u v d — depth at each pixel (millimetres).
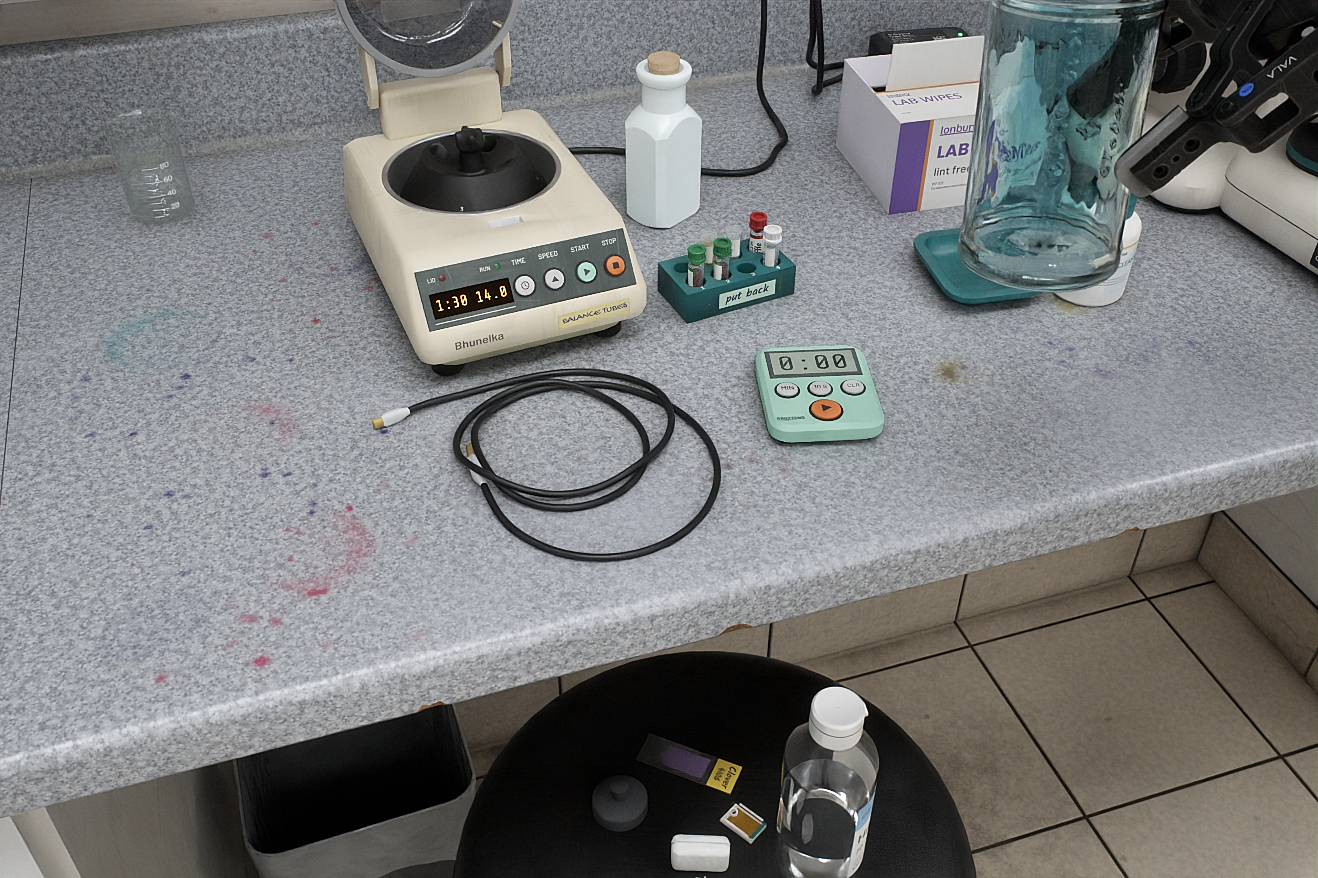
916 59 986
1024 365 855
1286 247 945
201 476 763
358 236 976
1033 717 1757
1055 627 1883
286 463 773
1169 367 854
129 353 858
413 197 872
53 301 905
